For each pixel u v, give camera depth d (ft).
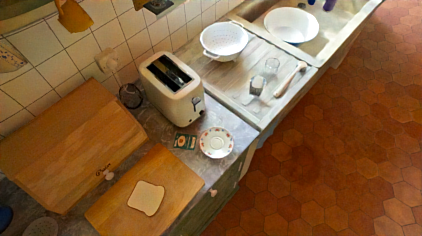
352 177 5.822
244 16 4.805
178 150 3.161
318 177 5.837
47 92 2.750
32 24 2.245
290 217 5.394
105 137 2.746
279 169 5.949
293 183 5.773
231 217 5.412
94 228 2.702
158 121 3.386
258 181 5.807
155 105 3.370
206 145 3.155
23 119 2.723
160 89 2.879
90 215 2.703
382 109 6.779
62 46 2.567
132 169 2.966
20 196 2.892
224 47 4.038
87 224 2.723
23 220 2.758
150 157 3.040
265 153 6.163
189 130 3.307
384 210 5.435
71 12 1.721
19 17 2.179
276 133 6.445
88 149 2.663
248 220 5.376
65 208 2.667
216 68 3.899
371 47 8.005
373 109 6.783
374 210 5.436
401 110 6.754
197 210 3.494
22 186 2.417
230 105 3.507
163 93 2.855
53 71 2.657
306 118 6.664
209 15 4.178
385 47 7.993
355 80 7.311
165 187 2.849
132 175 2.928
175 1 3.438
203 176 2.982
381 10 8.928
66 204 2.639
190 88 2.881
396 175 5.832
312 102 6.926
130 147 2.969
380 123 6.555
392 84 7.218
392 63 7.635
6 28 2.166
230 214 5.443
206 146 3.147
